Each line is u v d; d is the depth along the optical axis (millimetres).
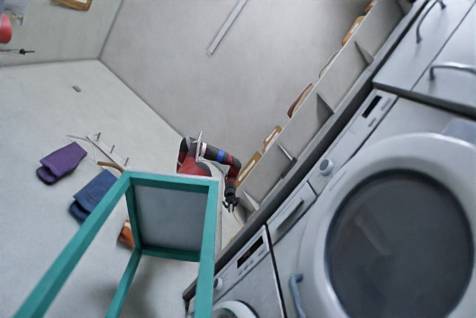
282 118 2272
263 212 781
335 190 492
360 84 616
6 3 684
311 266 437
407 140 366
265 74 2083
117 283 785
